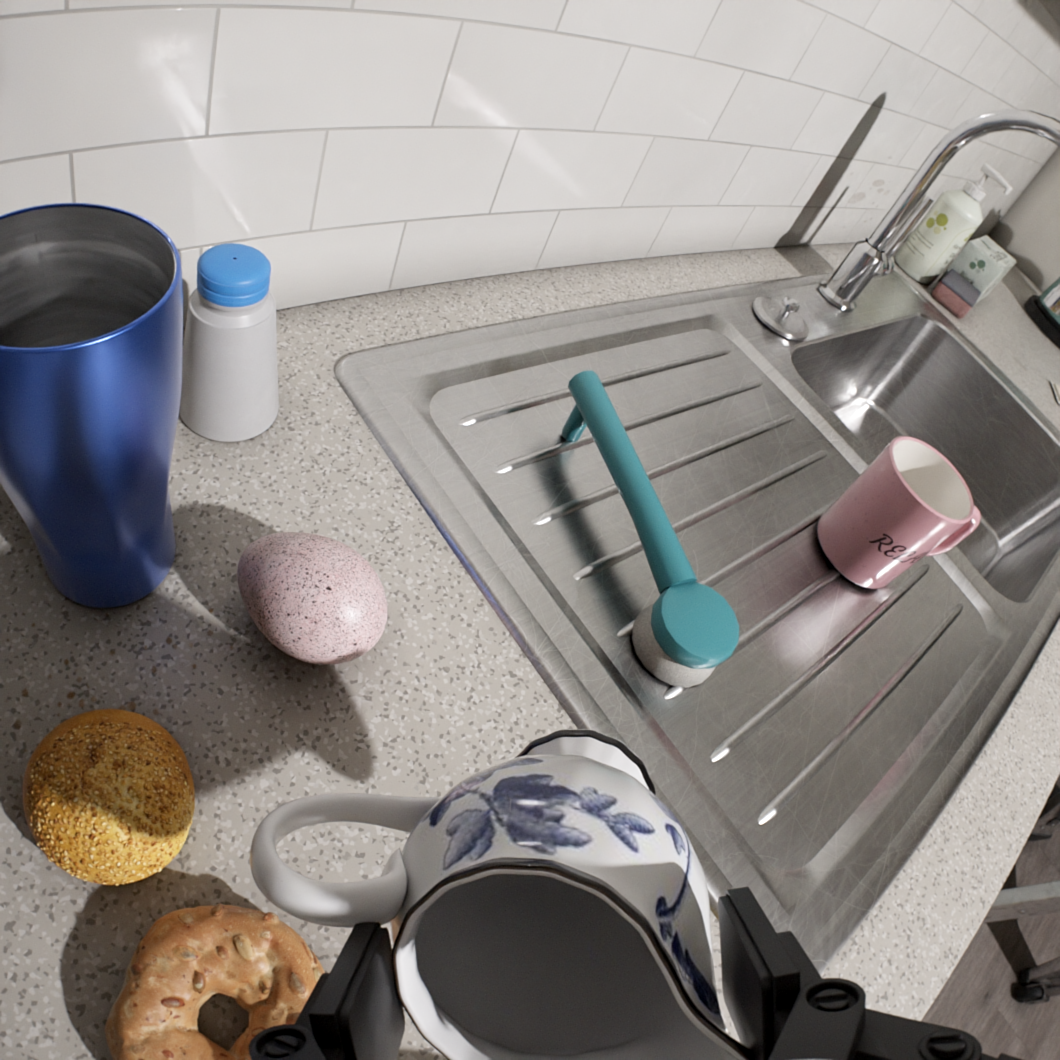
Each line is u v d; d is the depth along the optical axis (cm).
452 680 36.2
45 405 19.9
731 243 78.4
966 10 63.5
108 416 21.8
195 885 26.3
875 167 83.0
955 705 47.3
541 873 14.2
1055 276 130.7
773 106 61.2
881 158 81.8
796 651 45.9
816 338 73.1
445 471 44.2
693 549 48.3
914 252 97.1
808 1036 9.7
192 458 38.8
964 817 41.5
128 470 24.7
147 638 31.9
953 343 91.3
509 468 46.9
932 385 95.4
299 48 33.5
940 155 65.4
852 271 77.3
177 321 22.9
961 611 54.7
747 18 49.5
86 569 28.9
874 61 63.3
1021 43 76.2
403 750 33.1
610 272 66.6
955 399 93.4
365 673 34.9
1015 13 69.1
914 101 74.4
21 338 25.1
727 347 66.2
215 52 30.9
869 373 96.1
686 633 39.0
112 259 24.7
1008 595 66.4
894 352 95.5
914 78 70.0
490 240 55.6
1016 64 80.5
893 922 35.4
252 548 32.2
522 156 49.9
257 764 30.3
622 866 15.1
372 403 45.4
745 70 54.8
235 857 27.6
